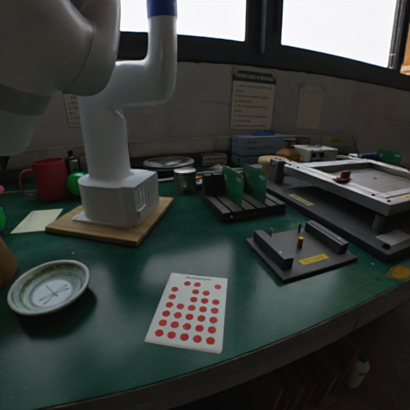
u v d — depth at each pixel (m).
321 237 0.367
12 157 0.700
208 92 0.877
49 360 0.186
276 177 0.628
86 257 0.340
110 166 0.401
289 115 1.033
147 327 0.229
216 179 0.529
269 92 0.958
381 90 1.174
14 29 0.139
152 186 0.459
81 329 0.221
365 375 0.717
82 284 0.267
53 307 0.235
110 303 0.258
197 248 0.368
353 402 0.702
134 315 0.243
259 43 0.908
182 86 0.837
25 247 0.358
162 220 0.459
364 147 1.280
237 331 0.225
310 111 1.061
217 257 0.345
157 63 0.343
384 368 0.805
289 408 0.614
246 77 0.902
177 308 0.253
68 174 0.632
